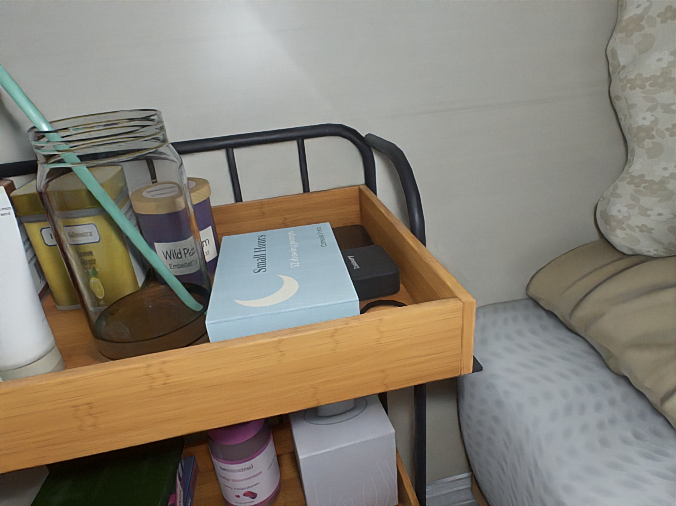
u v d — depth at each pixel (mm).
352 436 510
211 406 271
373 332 273
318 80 506
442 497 832
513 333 610
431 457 802
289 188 550
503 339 600
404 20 499
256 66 487
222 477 542
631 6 472
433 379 299
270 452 553
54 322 395
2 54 436
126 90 471
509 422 519
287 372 272
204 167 519
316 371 276
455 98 547
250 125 511
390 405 730
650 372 431
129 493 496
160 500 485
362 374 285
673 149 469
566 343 588
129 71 465
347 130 496
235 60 481
